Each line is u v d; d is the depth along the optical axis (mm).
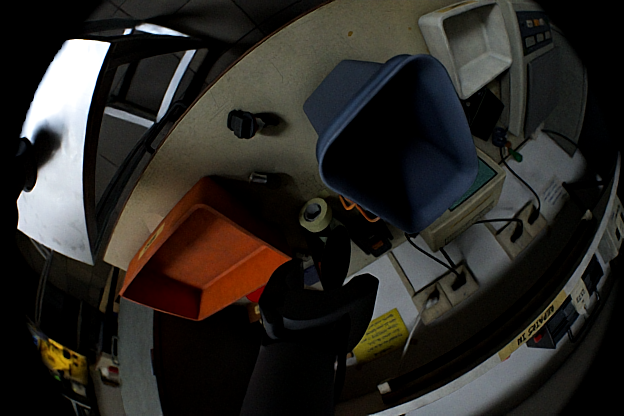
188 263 369
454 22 171
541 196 400
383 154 331
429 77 123
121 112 538
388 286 584
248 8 540
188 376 328
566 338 197
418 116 208
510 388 252
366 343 535
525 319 207
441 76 116
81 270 1073
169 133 202
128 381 340
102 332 561
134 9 274
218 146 241
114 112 517
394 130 303
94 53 70
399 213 247
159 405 222
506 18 114
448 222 330
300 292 187
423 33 185
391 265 608
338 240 392
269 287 193
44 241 153
